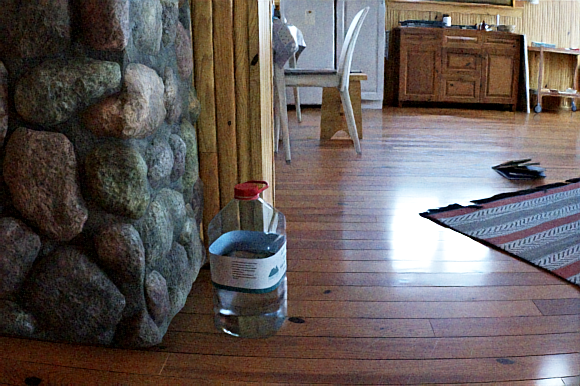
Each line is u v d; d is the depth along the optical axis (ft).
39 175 3.002
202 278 4.559
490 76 16.382
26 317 3.441
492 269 4.626
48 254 3.260
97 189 3.009
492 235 5.435
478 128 12.894
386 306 4.022
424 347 3.435
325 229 5.751
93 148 3.013
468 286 4.310
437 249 5.133
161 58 3.459
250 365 3.283
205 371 3.215
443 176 8.021
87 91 2.844
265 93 4.931
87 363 3.256
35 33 2.746
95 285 3.251
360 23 8.629
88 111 2.922
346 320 3.828
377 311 3.949
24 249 3.202
